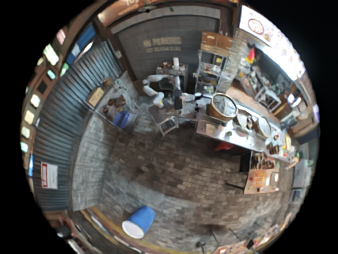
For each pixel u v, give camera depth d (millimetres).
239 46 789
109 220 1300
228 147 1404
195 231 1134
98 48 708
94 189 1413
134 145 2109
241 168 1201
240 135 1068
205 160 1798
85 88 954
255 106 2137
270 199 856
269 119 1874
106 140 1819
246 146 993
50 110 349
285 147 641
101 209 1441
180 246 922
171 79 1116
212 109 1092
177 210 1446
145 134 2181
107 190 1703
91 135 1341
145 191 1675
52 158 430
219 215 1230
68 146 838
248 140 1018
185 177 1721
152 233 1189
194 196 1536
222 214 1222
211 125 1145
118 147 2134
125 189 1711
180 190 1626
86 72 810
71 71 488
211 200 1438
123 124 1880
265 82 1547
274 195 835
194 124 2137
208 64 1660
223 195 1428
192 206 1446
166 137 2094
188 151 1918
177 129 2134
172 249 875
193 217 1326
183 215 1379
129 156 2016
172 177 1752
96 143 1512
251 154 944
